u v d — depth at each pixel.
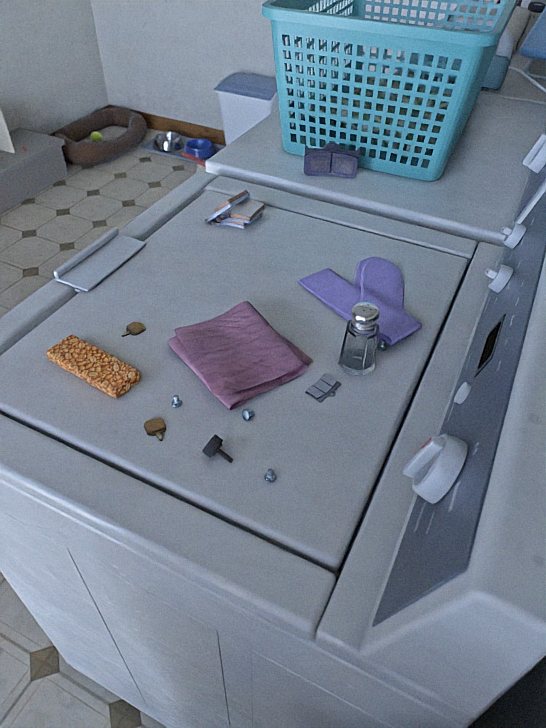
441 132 0.961
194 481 0.555
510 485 0.360
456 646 0.356
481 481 0.386
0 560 0.849
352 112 1.110
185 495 0.548
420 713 0.458
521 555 0.327
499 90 1.431
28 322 0.731
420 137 1.083
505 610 0.306
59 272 0.780
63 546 0.631
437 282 0.808
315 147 1.081
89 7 3.131
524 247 0.700
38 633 1.308
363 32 0.898
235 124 2.875
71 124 3.182
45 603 0.896
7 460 0.570
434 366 0.682
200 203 0.963
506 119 1.276
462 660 0.365
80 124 3.219
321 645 0.463
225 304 0.761
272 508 0.534
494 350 0.554
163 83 3.243
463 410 0.541
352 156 1.016
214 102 3.170
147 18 3.033
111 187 2.915
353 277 0.813
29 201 2.790
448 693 0.407
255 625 0.506
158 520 0.524
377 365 0.680
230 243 0.872
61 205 2.768
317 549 0.505
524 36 1.817
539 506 0.351
